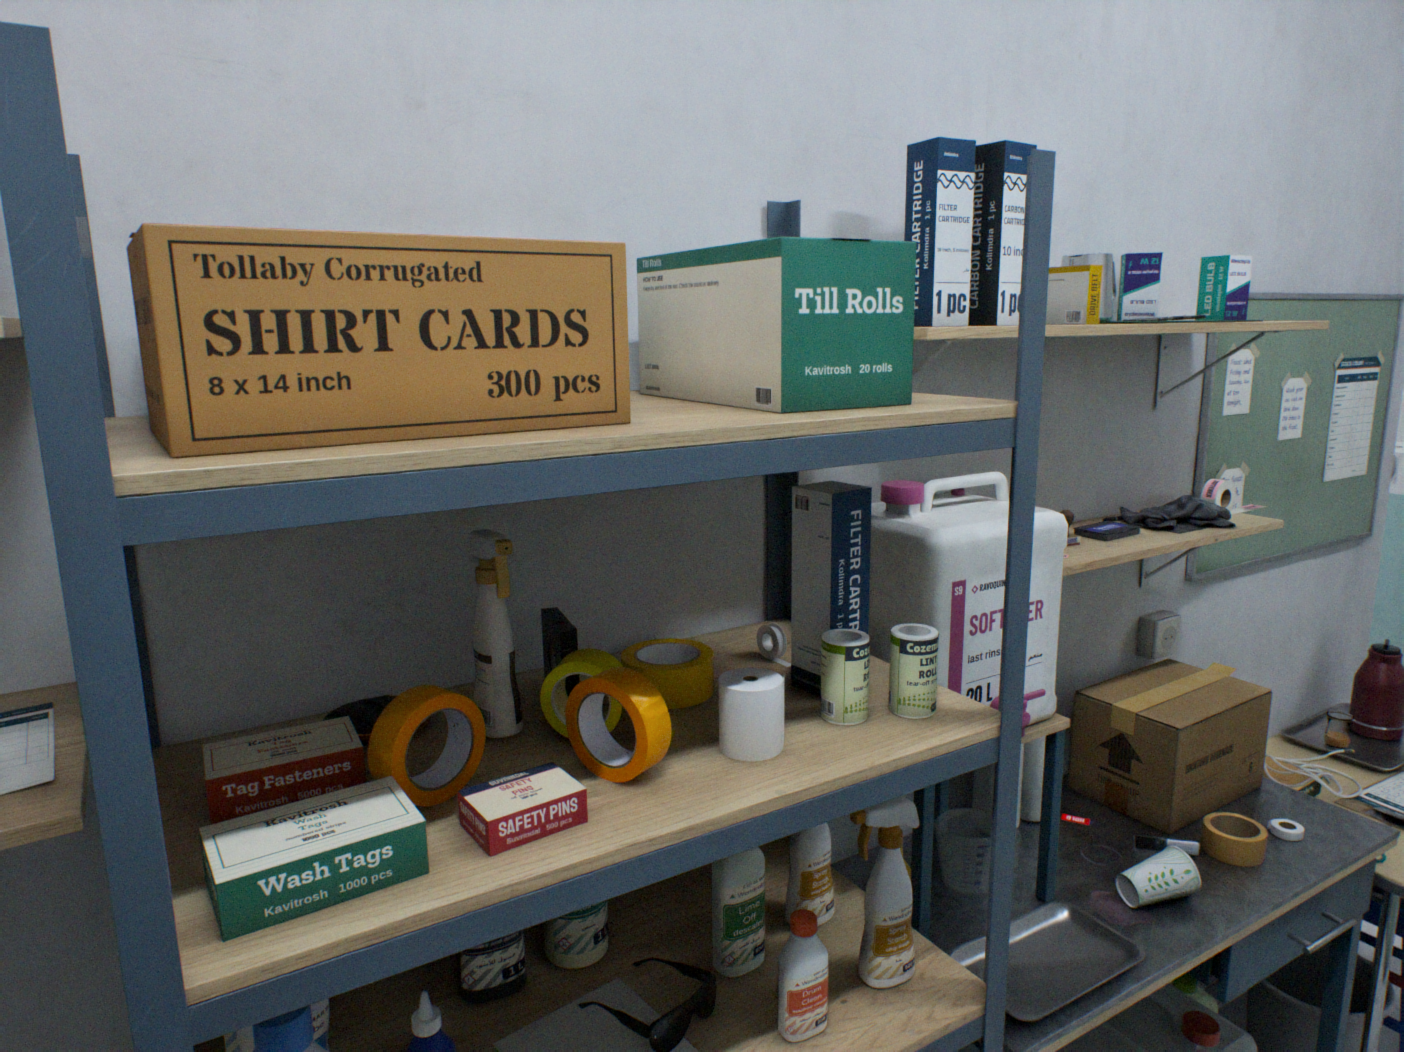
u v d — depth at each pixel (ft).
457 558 3.996
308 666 3.751
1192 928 4.820
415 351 2.450
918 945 4.206
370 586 3.826
